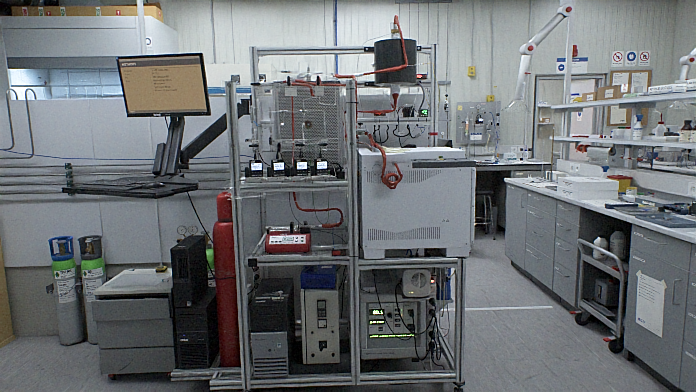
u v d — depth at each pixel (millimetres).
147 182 2351
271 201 3192
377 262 2332
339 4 5968
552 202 3634
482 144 6291
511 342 3056
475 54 6108
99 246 3087
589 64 6168
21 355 3026
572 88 7048
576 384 2563
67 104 3058
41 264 3215
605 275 3306
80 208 3164
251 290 3122
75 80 5948
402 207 2300
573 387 2535
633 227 2654
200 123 3099
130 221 3187
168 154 2727
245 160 3144
